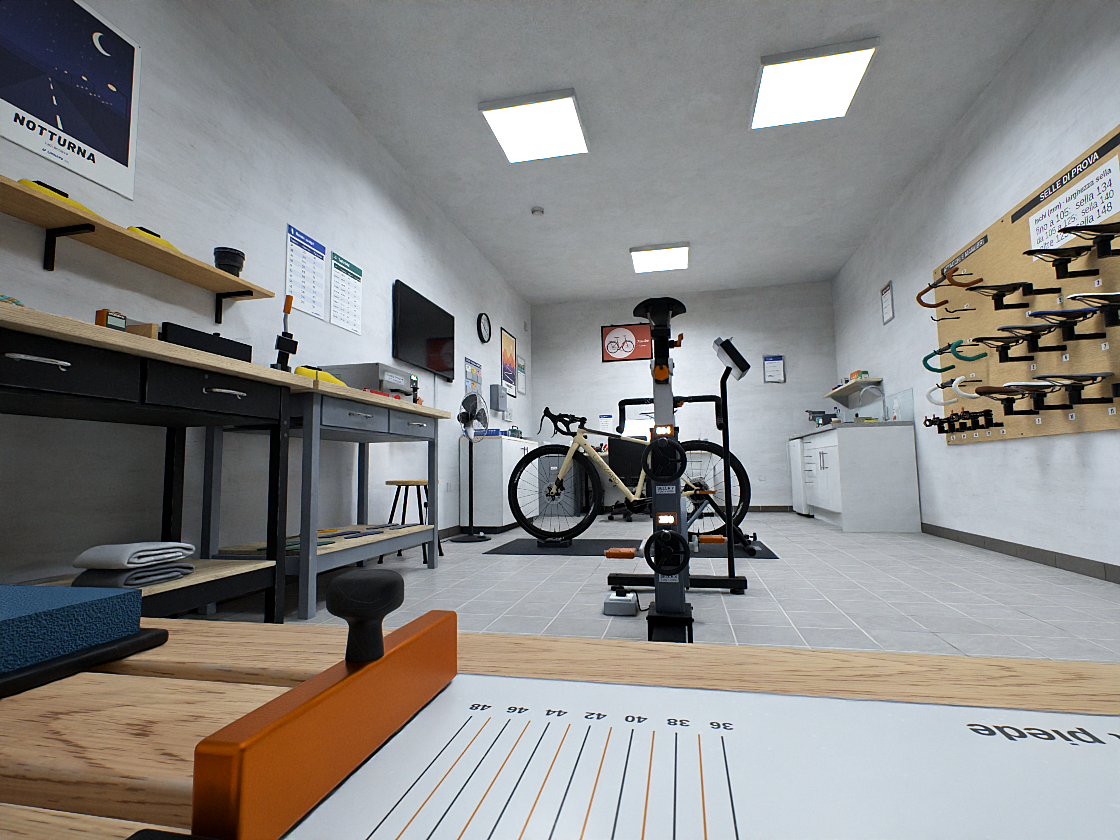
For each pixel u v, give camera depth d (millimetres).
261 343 2574
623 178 4194
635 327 7039
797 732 164
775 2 2630
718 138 3706
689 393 6832
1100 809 125
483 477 4741
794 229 5145
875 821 122
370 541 2441
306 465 2074
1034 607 2016
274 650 275
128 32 1991
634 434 6720
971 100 3363
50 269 1701
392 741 163
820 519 5412
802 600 2182
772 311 6706
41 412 1491
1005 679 222
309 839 119
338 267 3175
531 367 7297
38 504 1660
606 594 2347
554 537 3859
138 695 221
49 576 1682
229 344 1791
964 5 2666
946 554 3238
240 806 107
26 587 297
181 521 2017
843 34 2832
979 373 3399
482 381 5460
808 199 4573
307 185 2940
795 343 6618
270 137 2680
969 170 3460
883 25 2778
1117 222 2165
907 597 2202
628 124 3539
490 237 5206
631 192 4407
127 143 1966
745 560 3149
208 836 107
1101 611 1947
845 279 6051
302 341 2857
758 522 5323
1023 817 123
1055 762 145
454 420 4748
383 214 3703
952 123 3587
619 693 195
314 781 128
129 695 221
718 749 155
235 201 2451
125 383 1381
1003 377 3150
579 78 3117
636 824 123
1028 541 3001
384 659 160
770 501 6524
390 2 2593
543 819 125
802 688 217
